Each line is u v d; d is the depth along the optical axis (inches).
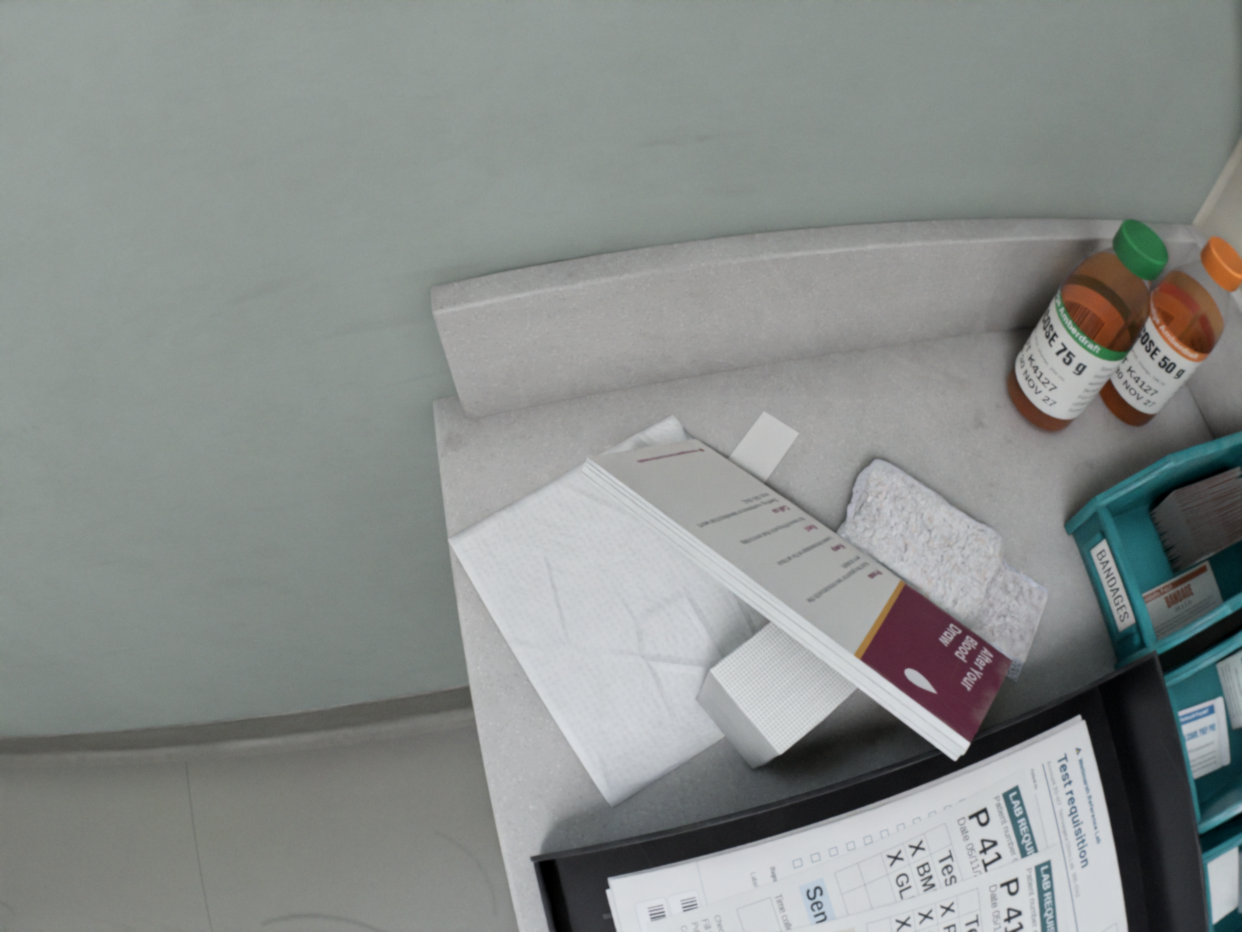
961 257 15.50
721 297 15.43
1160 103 11.88
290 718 42.45
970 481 16.65
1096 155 13.64
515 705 14.49
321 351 15.18
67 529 18.24
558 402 17.65
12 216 8.91
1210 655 11.87
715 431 17.27
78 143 8.45
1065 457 16.95
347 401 16.97
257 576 24.09
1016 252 15.58
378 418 17.89
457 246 13.57
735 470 15.98
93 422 14.66
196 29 7.72
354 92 9.86
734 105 11.79
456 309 14.02
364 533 23.07
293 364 15.28
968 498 16.44
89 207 9.68
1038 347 15.76
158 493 18.09
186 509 19.20
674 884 12.62
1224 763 12.61
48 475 15.73
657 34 10.18
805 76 11.35
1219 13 8.75
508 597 15.49
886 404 17.61
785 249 14.65
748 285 15.23
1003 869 12.29
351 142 10.73
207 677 32.94
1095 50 10.63
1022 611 15.08
